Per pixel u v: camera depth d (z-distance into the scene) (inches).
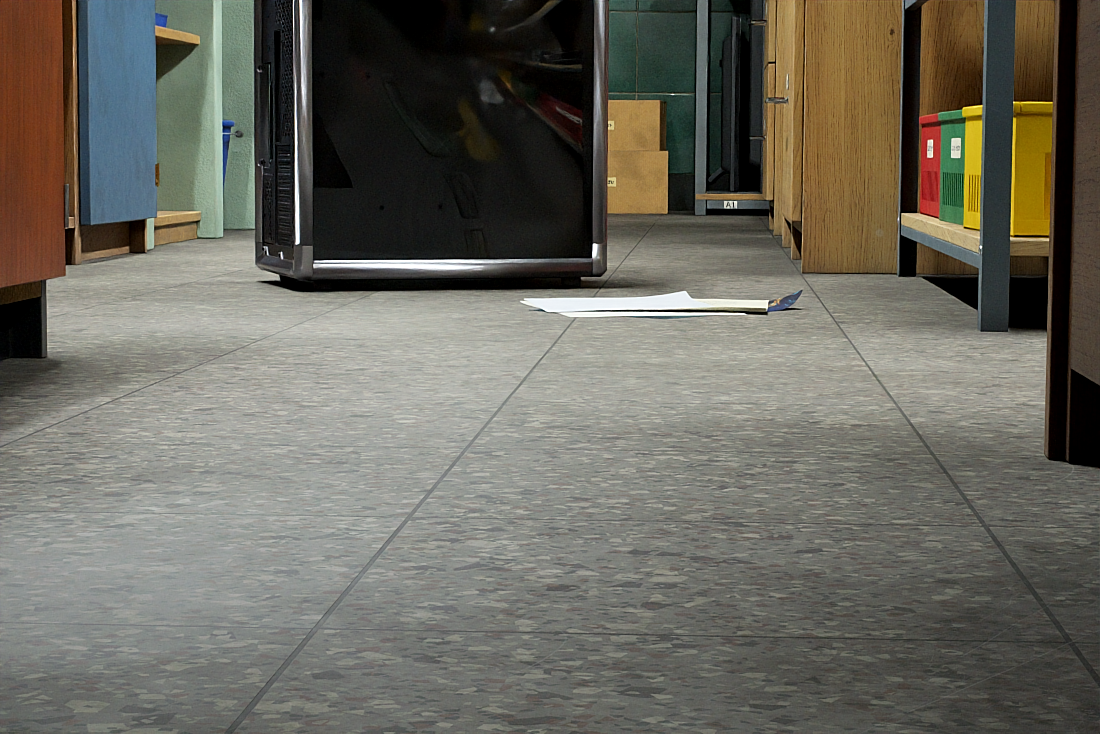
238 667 35.38
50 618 39.00
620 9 317.87
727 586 42.23
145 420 67.69
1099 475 57.18
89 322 106.10
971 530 48.69
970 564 44.64
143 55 173.70
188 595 41.09
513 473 56.95
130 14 169.69
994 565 44.55
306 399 73.67
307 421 67.67
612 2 317.85
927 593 41.66
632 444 62.75
